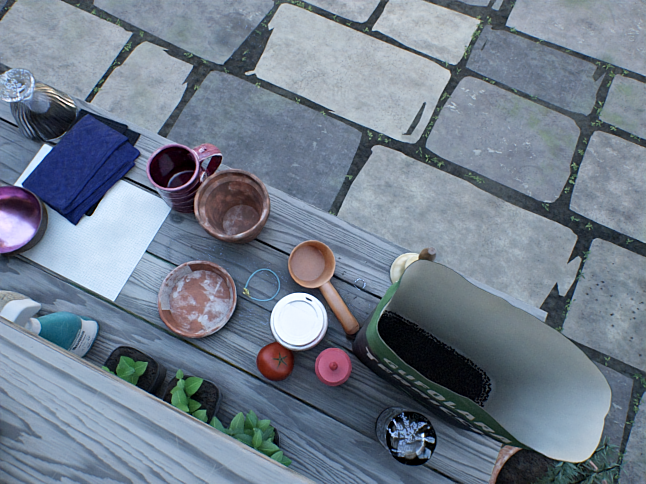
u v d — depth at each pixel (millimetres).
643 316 1696
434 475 772
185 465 397
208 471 396
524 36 2032
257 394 806
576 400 533
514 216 1801
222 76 1970
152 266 868
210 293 848
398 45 2018
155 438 403
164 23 2043
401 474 772
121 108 1926
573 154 1876
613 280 1732
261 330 836
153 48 2008
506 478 1325
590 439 465
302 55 2002
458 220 1796
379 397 805
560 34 2033
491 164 1862
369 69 1984
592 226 1792
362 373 816
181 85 1958
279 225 892
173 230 888
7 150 933
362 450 782
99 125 930
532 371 642
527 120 1918
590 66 1990
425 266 535
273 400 803
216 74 1973
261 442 651
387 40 2025
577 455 464
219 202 858
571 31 2038
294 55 2002
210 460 398
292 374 815
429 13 2064
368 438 787
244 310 846
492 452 782
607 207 1812
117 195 907
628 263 1750
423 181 1841
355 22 2051
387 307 839
